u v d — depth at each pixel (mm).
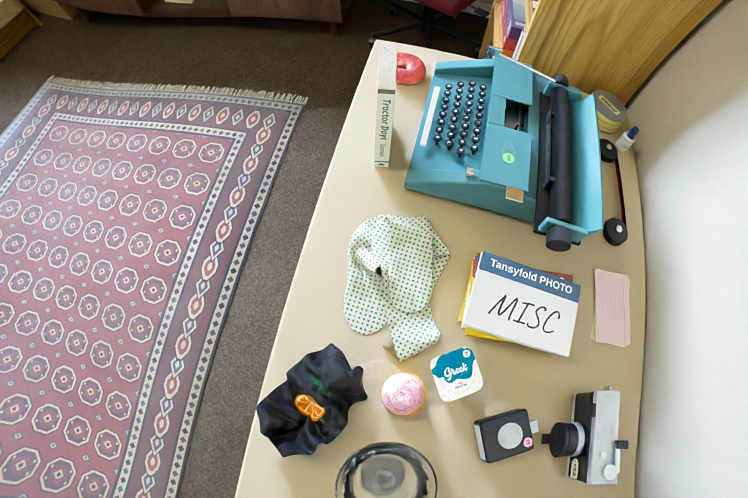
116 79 1753
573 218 533
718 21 548
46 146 1590
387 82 487
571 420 512
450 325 569
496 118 597
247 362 1261
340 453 504
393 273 581
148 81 1733
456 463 498
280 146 1554
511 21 1006
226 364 1257
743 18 512
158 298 1325
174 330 1286
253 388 1232
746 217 424
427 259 594
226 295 1335
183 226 1427
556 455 462
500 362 549
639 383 531
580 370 542
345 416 502
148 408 1183
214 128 1593
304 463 498
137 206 1459
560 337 514
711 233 470
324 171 1518
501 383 538
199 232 1418
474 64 676
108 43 1870
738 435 382
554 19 628
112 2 1699
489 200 595
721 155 478
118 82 1743
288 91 1672
